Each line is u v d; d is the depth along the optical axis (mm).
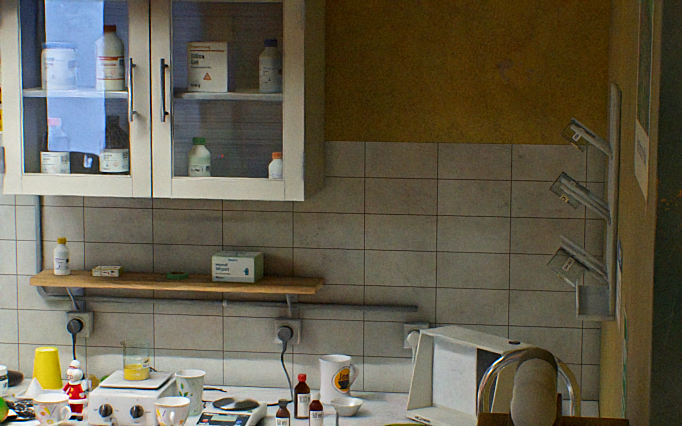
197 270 4334
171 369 4382
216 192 3957
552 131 4147
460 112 4175
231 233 4307
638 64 2241
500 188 4186
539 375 2039
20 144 4013
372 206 4241
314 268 4287
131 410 3880
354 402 4088
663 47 1619
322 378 4166
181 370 4070
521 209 4185
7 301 4425
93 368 4414
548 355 2180
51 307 4409
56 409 3858
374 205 4240
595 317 3039
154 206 4328
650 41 1918
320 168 4164
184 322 4359
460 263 4227
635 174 2247
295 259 4291
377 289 4269
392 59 4182
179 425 3845
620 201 2896
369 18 4177
